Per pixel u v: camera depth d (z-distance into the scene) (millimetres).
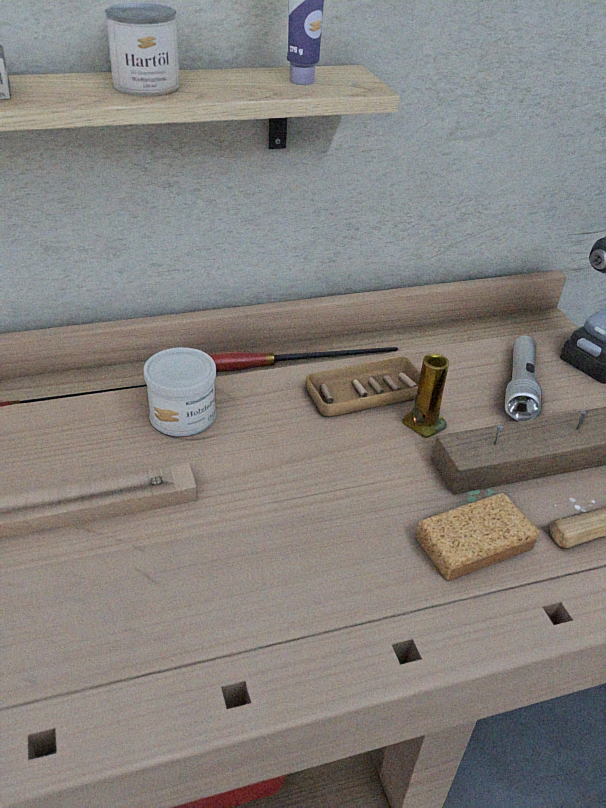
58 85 821
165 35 779
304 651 673
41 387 1042
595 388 1008
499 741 1504
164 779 609
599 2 1010
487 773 1452
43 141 911
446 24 967
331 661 666
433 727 703
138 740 602
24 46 841
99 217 992
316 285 1163
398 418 936
